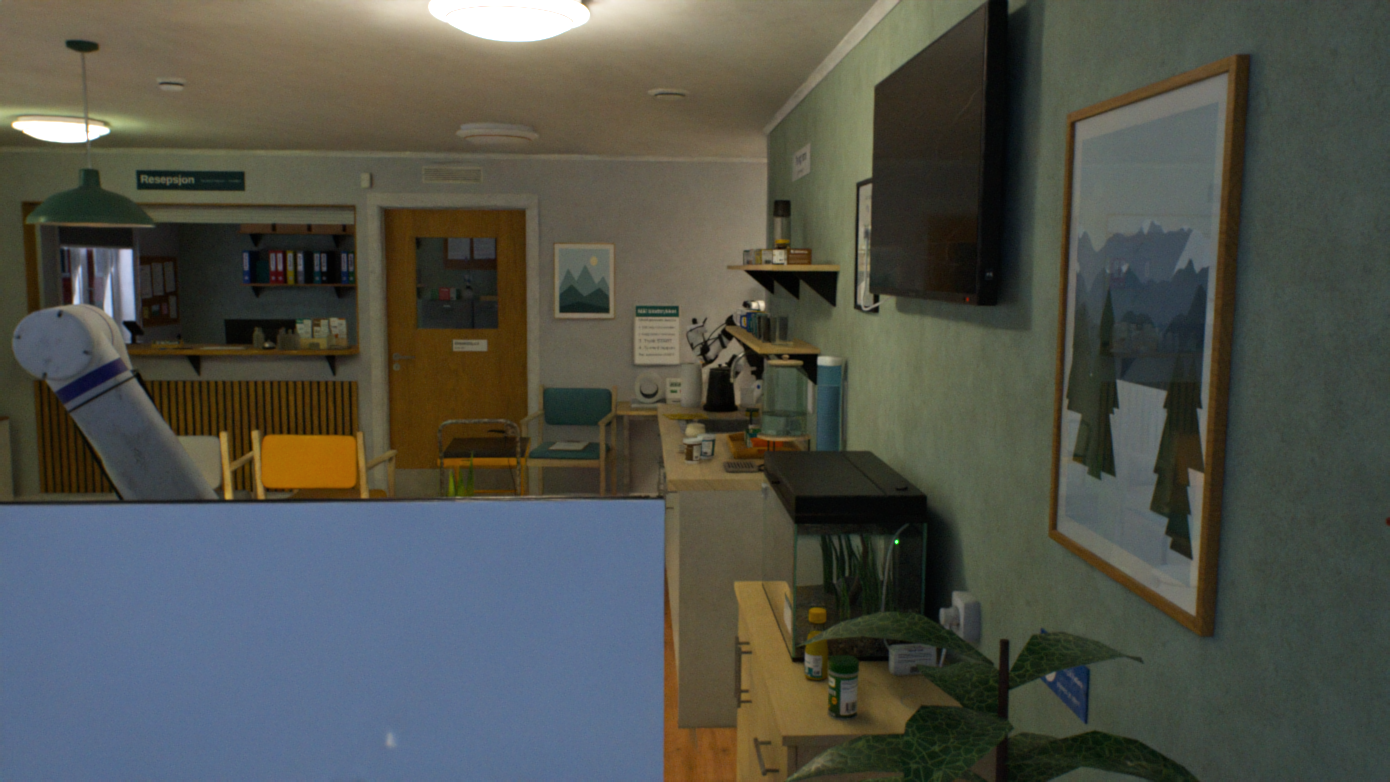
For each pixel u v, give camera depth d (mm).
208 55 3940
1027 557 1976
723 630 3867
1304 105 1158
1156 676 1486
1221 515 1321
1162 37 1471
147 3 3158
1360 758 1067
